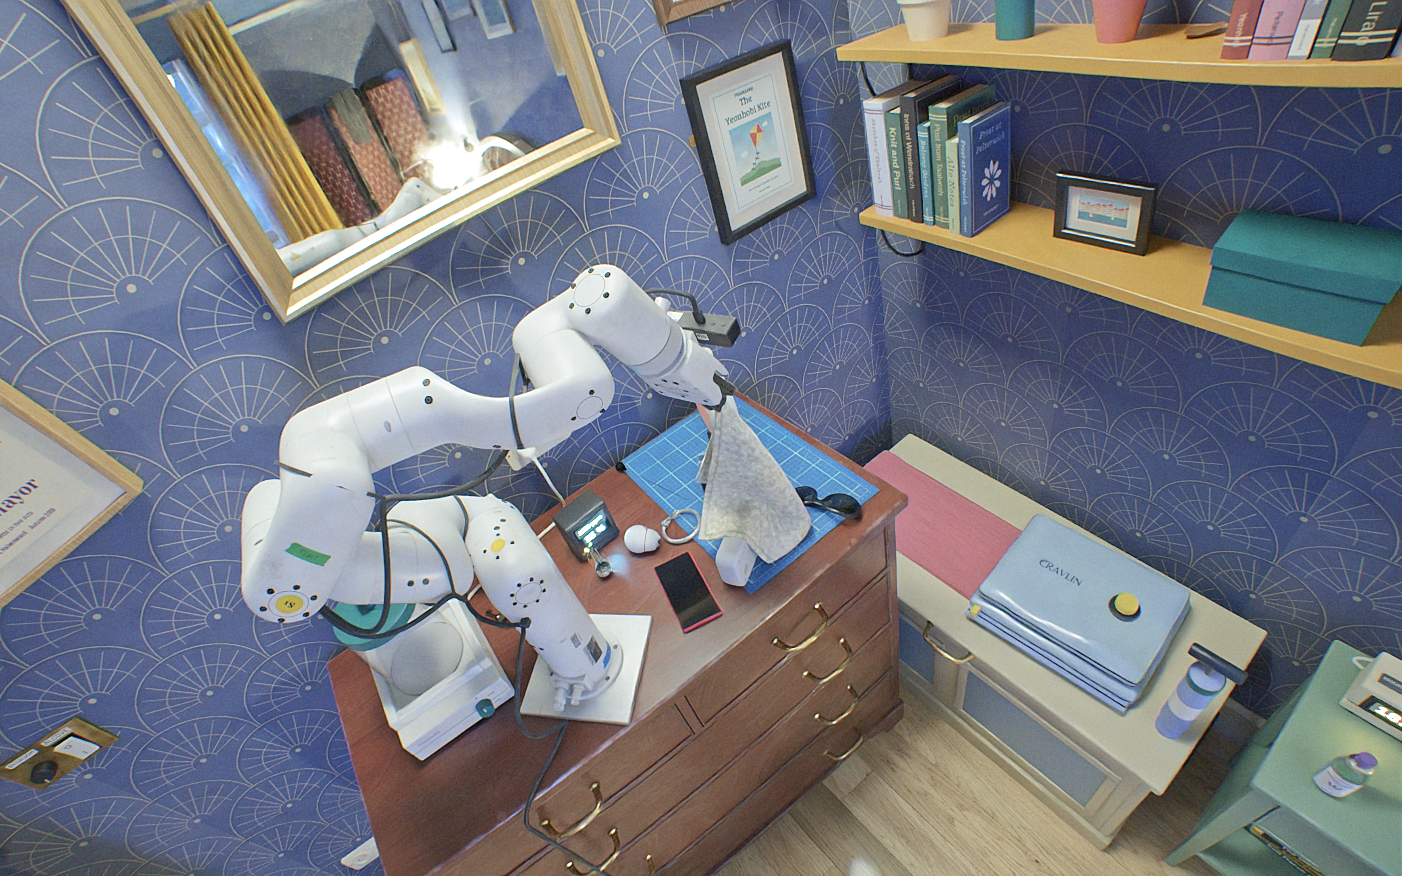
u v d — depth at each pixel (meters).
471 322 1.058
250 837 1.209
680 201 1.192
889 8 1.132
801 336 1.549
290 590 0.536
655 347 0.691
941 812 1.486
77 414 0.750
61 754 0.902
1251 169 0.794
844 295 1.578
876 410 1.880
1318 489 0.944
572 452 1.299
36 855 0.947
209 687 1.024
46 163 0.631
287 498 0.505
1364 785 0.843
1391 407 0.800
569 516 1.128
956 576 1.454
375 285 0.937
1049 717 1.212
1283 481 0.990
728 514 1.055
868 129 1.149
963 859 1.388
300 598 0.546
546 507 1.320
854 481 1.136
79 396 0.744
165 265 0.749
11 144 0.607
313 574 0.541
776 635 1.067
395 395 0.583
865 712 1.520
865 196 1.473
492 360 1.110
